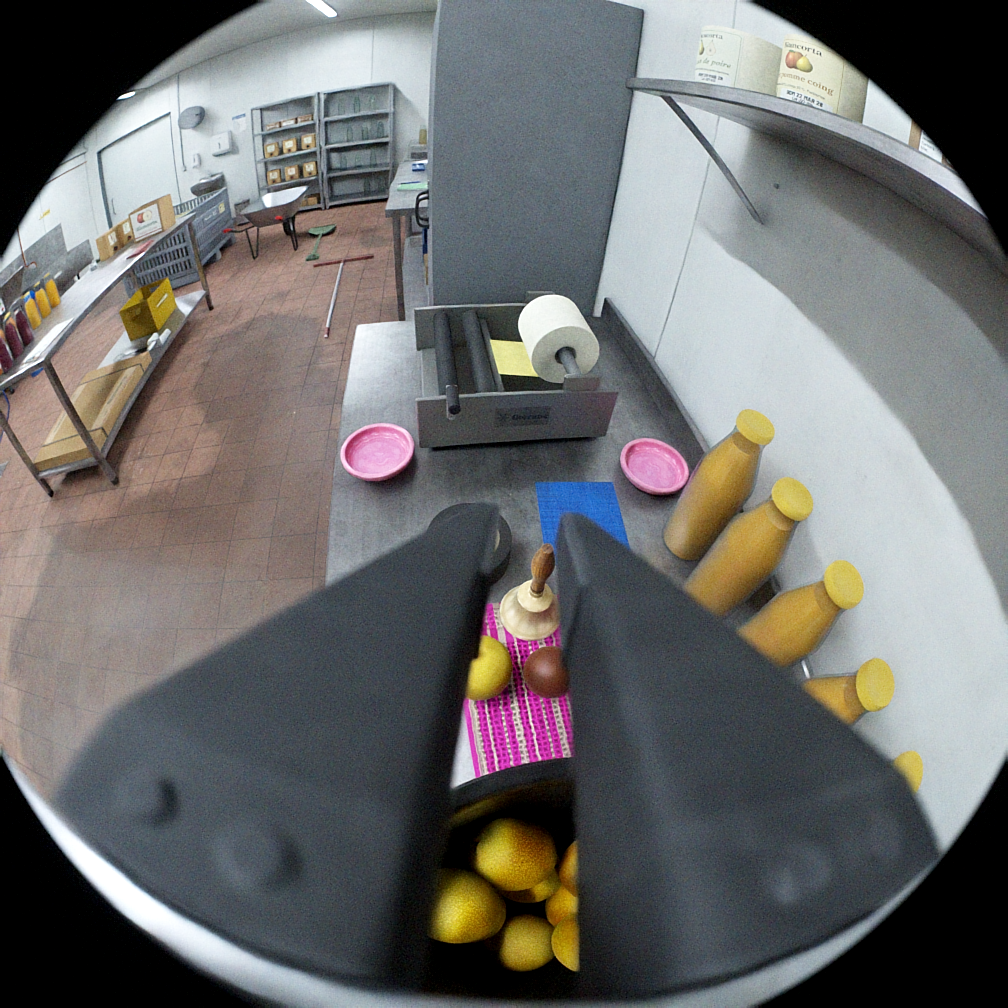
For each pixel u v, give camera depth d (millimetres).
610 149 792
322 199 4462
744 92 202
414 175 2275
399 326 1004
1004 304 149
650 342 899
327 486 1828
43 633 1165
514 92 657
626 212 875
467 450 762
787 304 480
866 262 322
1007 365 169
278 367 2343
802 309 454
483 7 452
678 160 617
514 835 299
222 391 2202
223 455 1901
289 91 3258
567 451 778
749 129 410
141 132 2732
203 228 3124
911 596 328
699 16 332
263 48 2491
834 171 305
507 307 867
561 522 93
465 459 749
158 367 2375
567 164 823
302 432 2018
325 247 3611
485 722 493
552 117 717
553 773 238
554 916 300
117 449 1890
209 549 1584
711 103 277
